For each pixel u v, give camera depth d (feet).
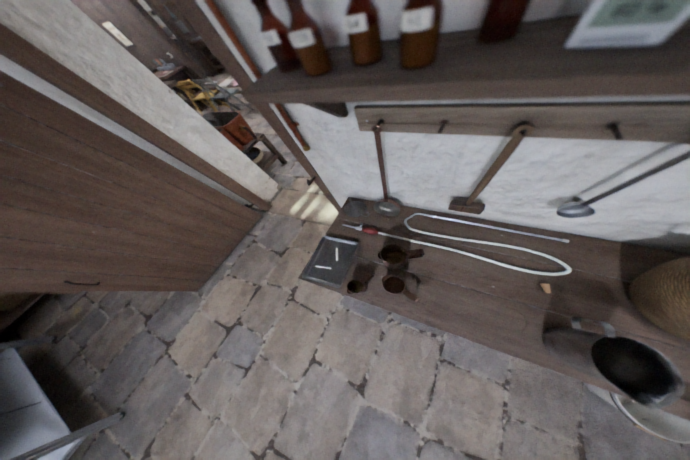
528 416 3.437
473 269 2.470
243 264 6.369
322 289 5.392
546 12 0.863
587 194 1.786
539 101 1.197
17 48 2.565
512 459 3.223
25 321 6.946
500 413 3.520
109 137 3.491
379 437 3.663
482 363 3.923
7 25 2.557
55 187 3.197
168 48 11.666
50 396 5.325
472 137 1.584
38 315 6.965
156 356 5.327
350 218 3.275
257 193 6.992
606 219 2.026
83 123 3.204
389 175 2.487
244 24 1.293
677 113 1.003
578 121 1.179
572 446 3.178
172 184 4.548
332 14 1.101
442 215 2.961
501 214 2.555
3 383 5.016
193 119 4.628
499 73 0.716
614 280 2.126
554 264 2.320
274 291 5.649
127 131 3.867
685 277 1.554
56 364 5.799
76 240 3.599
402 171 2.319
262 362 4.731
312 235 6.431
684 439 2.584
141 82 3.729
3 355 5.478
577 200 1.896
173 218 4.819
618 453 3.050
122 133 4.070
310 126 2.058
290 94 1.039
